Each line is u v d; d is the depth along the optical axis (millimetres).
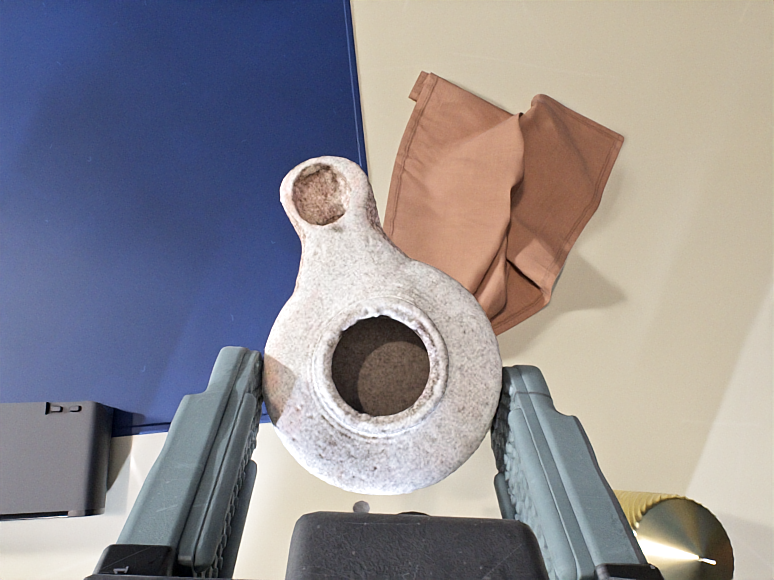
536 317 467
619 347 469
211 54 499
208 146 474
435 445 155
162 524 107
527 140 492
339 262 166
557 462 132
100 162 458
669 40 571
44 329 415
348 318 158
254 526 396
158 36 498
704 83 561
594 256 490
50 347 412
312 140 487
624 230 502
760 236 517
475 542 72
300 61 509
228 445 128
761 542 437
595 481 128
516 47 545
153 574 97
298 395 158
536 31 553
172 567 100
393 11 539
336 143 489
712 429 459
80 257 434
